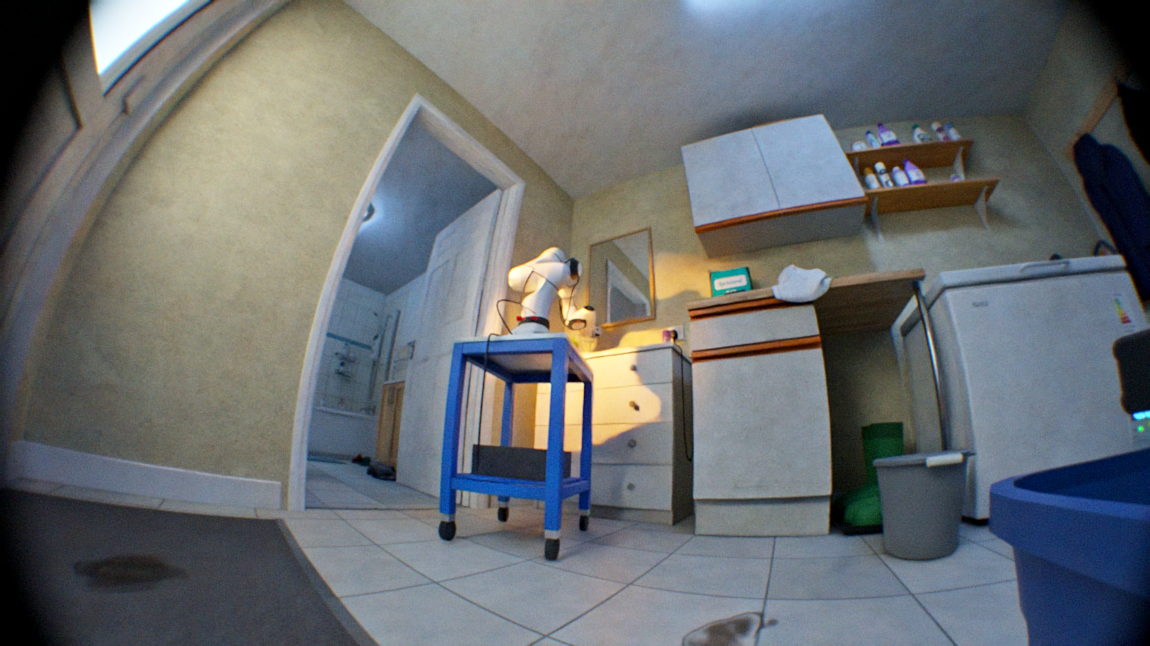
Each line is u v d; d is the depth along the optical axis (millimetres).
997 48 570
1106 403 313
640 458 1496
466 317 1897
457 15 1100
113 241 334
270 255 824
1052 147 666
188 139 480
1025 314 544
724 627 437
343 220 1080
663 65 1450
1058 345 455
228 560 350
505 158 1989
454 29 1179
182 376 555
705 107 1707
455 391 1027
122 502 305
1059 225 708
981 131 1004
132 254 395
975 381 637
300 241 924
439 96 1485
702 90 1585
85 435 270
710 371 1234
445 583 589
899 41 869
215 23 359
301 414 904
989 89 808
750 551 875
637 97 1695
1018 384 540
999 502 80
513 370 1411
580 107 1791
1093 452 324
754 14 1035
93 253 284
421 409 2021
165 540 288
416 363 2218
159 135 387
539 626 460
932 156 1154
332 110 958
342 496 1251
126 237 369
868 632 312
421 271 3833
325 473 1828
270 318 833
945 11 583
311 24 747
